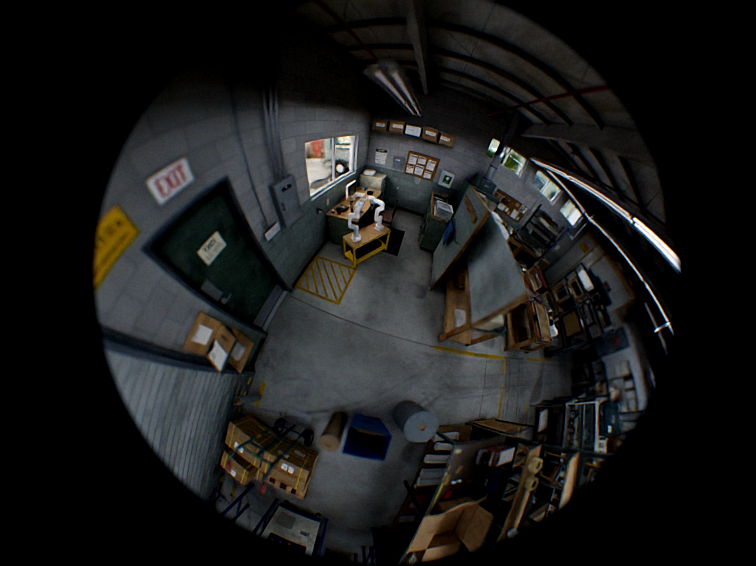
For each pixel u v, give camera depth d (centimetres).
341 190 283.8
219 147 38.5
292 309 211.6
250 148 66.4
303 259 242.2
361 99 156.7
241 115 36.4
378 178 327.8
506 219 330.7
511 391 158.6
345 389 158.0
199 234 59.6
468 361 199.2
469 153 241.9
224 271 99.6
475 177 275.9
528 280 215.0
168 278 30.3
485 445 60.3
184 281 46.3
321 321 210.6
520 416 120.4
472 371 188.4
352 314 226.3
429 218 321.6
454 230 211.0
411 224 395.5
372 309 236.6
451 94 140.1
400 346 206.9
